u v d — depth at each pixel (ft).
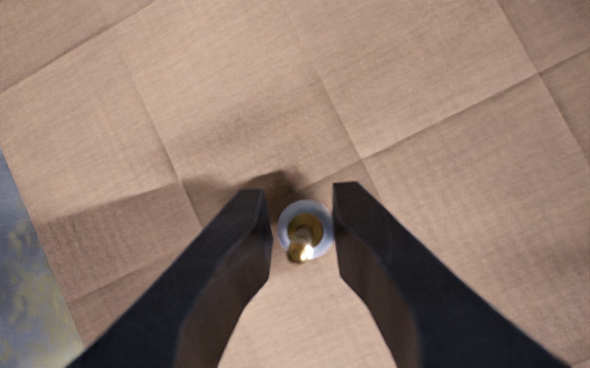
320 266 0.388
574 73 0.355
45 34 0.441
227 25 0.408
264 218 0.320
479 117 0.367
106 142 0.427
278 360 0.393
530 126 0.360
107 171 0.426
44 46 0.441
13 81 0.446
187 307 0.212
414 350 0.180
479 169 0.367
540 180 0.358
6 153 0.446
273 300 0.395
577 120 0.354
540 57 0.360
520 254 0.360
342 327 0.383
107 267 0.424
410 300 0.196
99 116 0.429
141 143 0.420
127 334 0.200
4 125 0.447
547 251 0.356
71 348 0.443
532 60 0.361
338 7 0.390
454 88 0.371
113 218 0.424
